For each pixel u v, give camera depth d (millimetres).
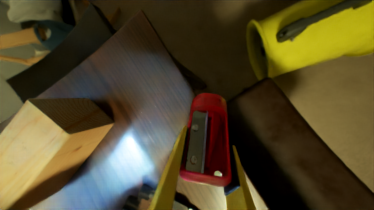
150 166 299
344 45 658
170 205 67
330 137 961
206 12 1111
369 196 364
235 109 405
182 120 277
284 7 988
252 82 1050
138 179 307
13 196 255
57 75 561
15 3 894
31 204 303
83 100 310
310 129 384
